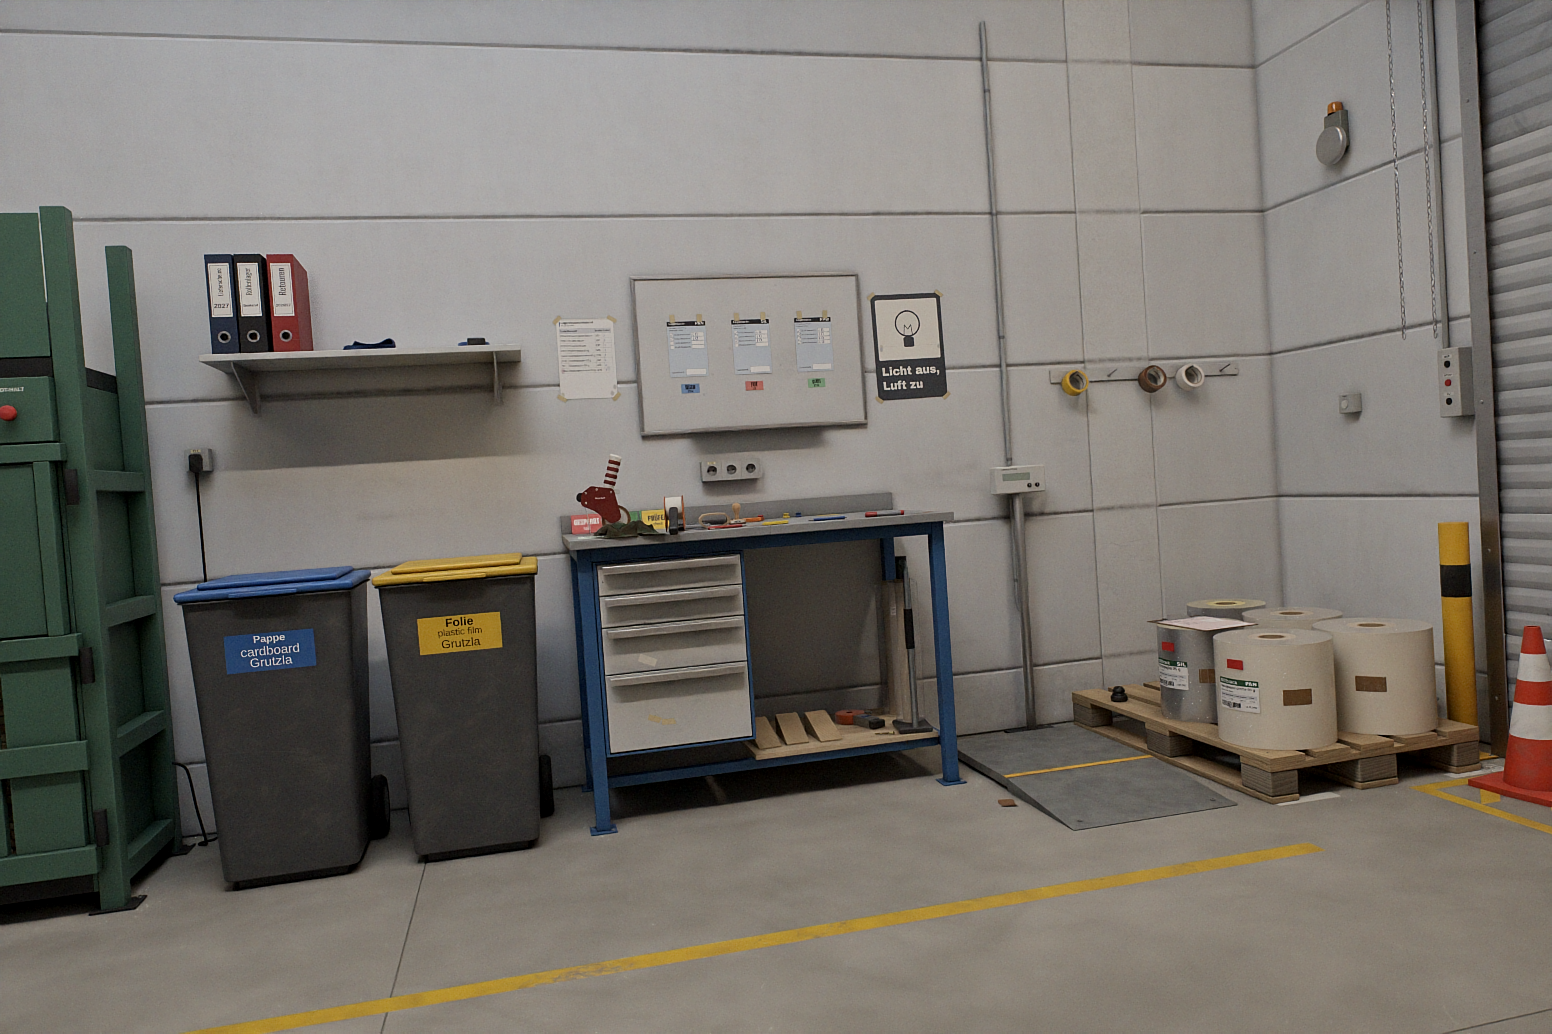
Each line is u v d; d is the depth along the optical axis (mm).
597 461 4077
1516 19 3479
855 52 4297
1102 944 2454
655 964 2504
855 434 4318
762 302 4205
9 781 3045
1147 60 4606
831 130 4277
